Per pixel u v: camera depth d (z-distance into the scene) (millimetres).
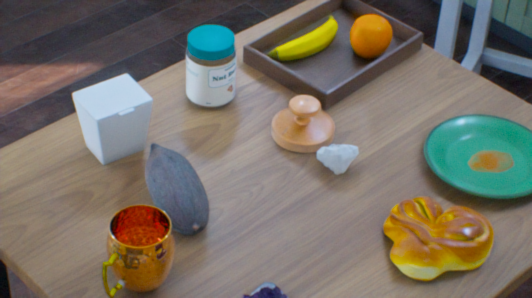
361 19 1864
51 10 3366
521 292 2527
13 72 3109
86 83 3082
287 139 1693
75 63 3155
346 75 1850
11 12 3348
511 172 1671
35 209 1572
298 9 2013
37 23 3307
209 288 1468
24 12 3351
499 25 3335
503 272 1513
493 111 1797
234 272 1492
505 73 3204
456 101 1814
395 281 1492
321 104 1778
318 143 1690
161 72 1843
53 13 3353
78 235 1535
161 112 1759
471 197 1631
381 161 1687
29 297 2454
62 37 3254
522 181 1655
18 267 1487
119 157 1662
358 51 1869
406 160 1691
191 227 1505
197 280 1478
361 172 1665
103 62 3164
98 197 1598
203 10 3399
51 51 3196
